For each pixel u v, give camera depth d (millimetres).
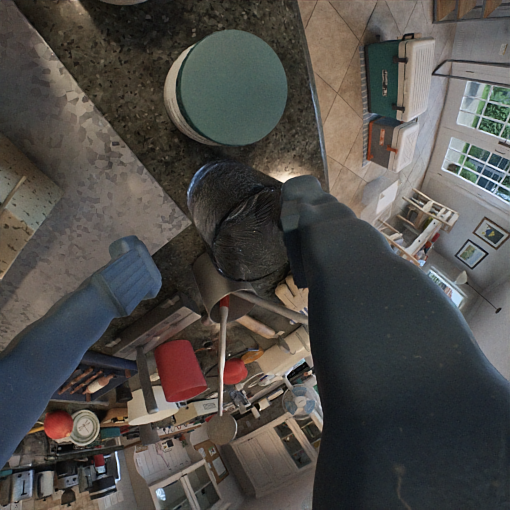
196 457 2045
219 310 229
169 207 170
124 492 1035
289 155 202
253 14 90
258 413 2921
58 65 58
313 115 180
